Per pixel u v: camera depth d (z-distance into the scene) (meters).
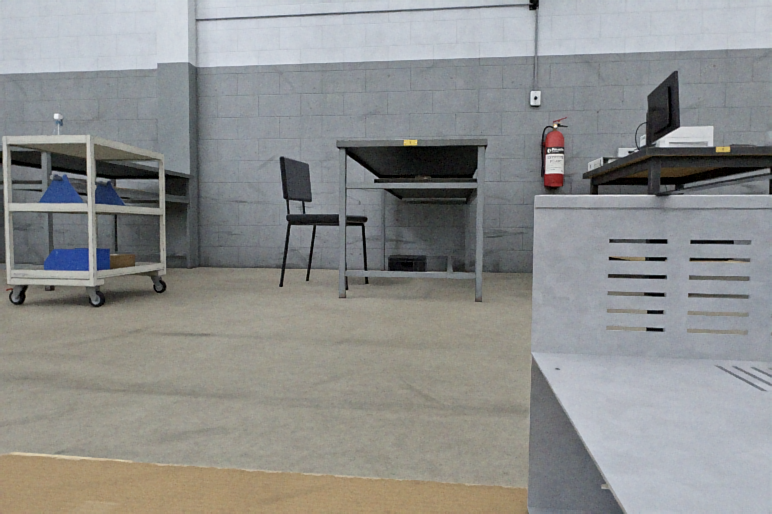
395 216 4.509
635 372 0.355
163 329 1.865
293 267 4.652
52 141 2.313
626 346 0.400
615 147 4.247
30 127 4.911
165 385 1.208
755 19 4.063
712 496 0.190
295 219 3.140
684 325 0.393
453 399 1.125
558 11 4.248
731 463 0.217
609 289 0.400
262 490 0.446
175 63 4.536
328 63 4.514
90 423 0.972
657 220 0.392
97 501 0.426
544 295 0.407
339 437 0.916
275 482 0.460
